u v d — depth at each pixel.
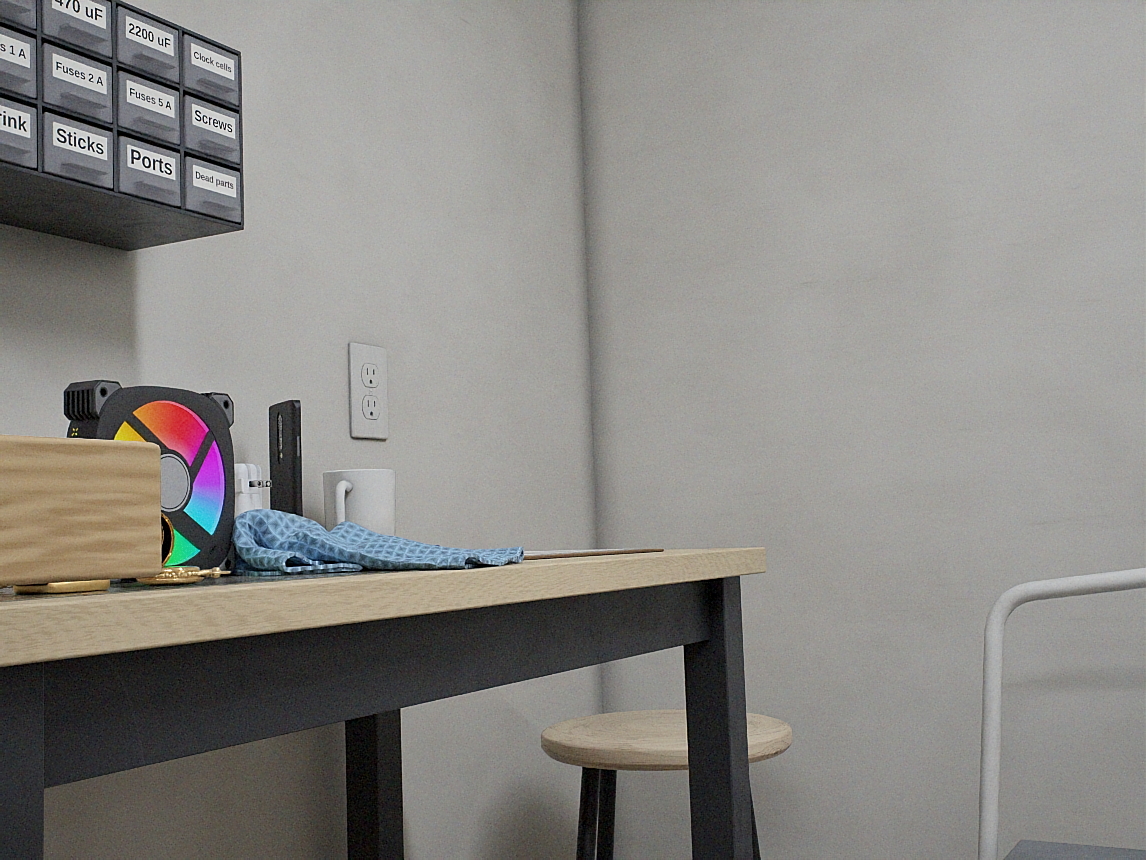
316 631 0.761
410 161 1.718
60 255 1.219
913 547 1.846
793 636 1.924
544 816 1.895
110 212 1.138
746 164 2.000
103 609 0.585
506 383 1.887
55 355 1.206
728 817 1.235
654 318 2.063
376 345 1.626
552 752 1.621
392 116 1.690
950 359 1.834
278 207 1.486
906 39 1.890
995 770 1.505
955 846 1.797
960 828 1.795
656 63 2.085
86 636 0.576
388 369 1.644
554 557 1.095
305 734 1.464
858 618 1.879
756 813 1.938
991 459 1.800
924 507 1.841
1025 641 1.766
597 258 2.119
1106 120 1.751
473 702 1.757
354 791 1.450
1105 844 1.705
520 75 1.984
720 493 1.993
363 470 1.413
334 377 1.551
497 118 1.917
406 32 1.730
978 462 1.808
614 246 2.105
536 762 1.887
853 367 1.902
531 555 1.094
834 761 1.885
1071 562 1.743
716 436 2.001
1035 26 1.803
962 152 1.842
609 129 2.121
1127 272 1.728
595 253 2.121
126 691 0.638
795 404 1.942
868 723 1.864
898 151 1.886
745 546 1.968
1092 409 1.740
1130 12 1.744
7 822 0.559
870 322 1.893
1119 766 1.702
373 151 1.649
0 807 0.556
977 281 1.822
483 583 0.853
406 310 1.687
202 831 1.322
